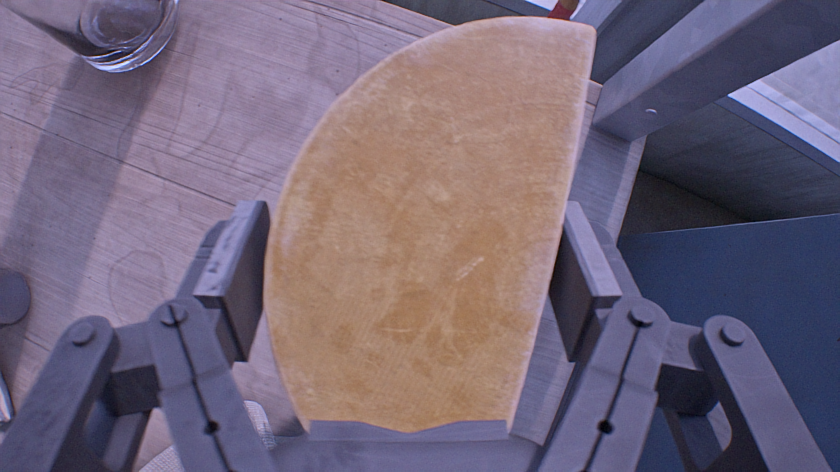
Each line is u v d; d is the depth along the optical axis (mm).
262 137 273
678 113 223
